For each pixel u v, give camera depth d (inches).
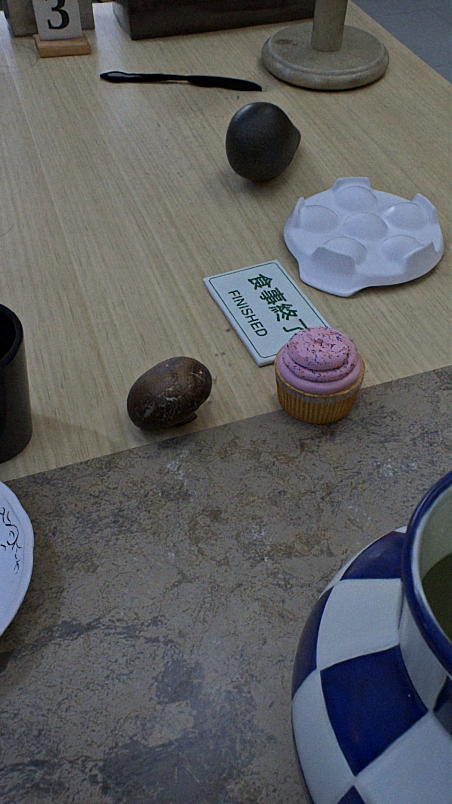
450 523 9.07
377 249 23.78
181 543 16.61
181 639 15.07
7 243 24.46
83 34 34.80
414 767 8.16
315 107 31.76
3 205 25.96
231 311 22.15
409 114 31.47
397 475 18.13
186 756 13.60
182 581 15.96
